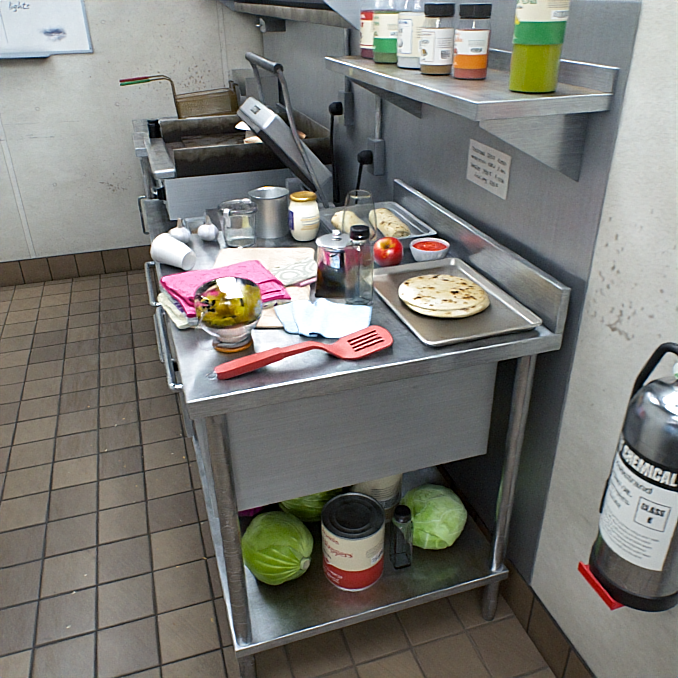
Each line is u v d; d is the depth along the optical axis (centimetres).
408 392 135.4
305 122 276.2
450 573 163.4
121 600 181.2
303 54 285.6
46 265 376.5
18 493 220.4
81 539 201.6
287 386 114.7
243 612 141.0
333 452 136.5
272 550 153.0
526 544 163.5
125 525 206.6
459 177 166.6
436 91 115.0
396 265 157.8
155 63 346.9
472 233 155.4
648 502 95.0
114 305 351.1
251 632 146.4
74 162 356.7
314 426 131.7
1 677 161.4
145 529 204.9
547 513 152.3
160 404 266.6
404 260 165.4
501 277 145.8
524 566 166.4
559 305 126.5
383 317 137.0
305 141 242.7
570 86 117.0
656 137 103.0
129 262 391.1
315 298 145.8
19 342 315.4
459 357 124.2
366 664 163.2
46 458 236.9
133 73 345.8
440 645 167.6
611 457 126.4
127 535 202.8
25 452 240.0
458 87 117.7
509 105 104.4
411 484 192.8
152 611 177.9
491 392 143.0
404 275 156.4
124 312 343.3
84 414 261.0
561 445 142.3
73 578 188.3
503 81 124.2
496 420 168.3
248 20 351.6
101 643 169.3
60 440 246.1
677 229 101.9
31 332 324.4
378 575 161.1
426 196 187.4
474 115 103.8
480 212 159.2
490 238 150.3
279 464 133.4
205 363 121.0
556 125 115.2
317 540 173.7
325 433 133.4
